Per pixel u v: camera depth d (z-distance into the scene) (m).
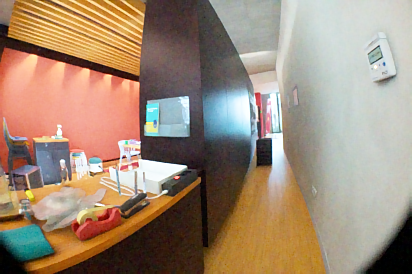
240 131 2.001
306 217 1.149
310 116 1.563
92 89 3.420
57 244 0.166
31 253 0.084
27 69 1.906
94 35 2.309
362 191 0.415
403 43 0.186
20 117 1.735
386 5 0.211
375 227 0.206
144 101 1.093
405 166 0.170
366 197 0.364
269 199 1.787
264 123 9.892
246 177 2.795
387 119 0.319
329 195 0.822
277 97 9.716
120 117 4.178
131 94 4.669
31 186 1.123
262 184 2.344
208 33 1.163
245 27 2.892
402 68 0.215
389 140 0.293
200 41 0.981
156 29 1.133
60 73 2.636
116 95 4.126
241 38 3.355
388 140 0.300
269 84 6.293
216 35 1.383
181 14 1.049
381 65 0.311
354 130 0.602
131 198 0.436
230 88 1.655
